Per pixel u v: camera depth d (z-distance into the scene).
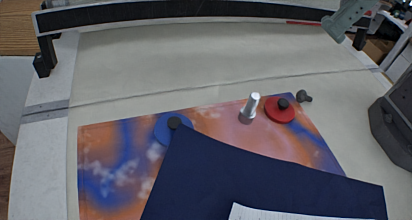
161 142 0.345
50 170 0.287
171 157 0.333
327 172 0.366
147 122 0.376
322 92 0.519
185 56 0.515
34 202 0.250
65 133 0.333
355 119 0.477
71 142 0.324
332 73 0.588
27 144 0.303
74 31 0.524
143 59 0.484
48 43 0.362
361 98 0.538
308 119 0.447
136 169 0.316
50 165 0.292
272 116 0.418
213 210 0.296
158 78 0.452
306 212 0.312
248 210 0.299
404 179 0.381
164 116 0.374
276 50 0.605
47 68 0.383
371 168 0.388
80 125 0.347
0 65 0.647
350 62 0.660
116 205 0.277
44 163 0.291
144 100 0.408
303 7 0.521
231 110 0.426
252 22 0.697
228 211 0.298
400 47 1.373
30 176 0.272
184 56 0.514
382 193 0.351
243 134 0.394
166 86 0.441
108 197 0.281
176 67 0.484
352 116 0.482
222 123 0.402
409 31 1.266
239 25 0.665
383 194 0.350
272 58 0.573
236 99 0.449
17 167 0.274
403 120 0.403
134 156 0.331
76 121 0.351
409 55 1.330
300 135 0.413
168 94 0.428
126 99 0.402
